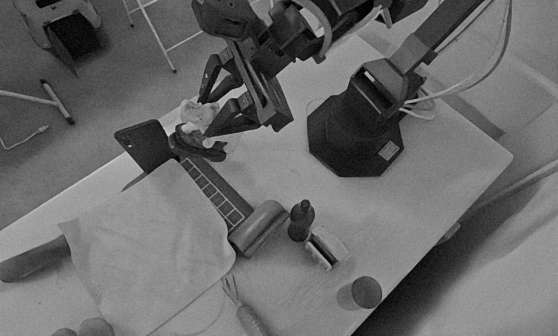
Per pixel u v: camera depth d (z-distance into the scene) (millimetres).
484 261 581
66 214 595
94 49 1881
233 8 269
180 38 1963
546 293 354
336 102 615
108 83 1801
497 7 643
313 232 472
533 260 439
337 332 520
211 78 382
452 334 448
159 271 553
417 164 657
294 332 519
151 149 563
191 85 1808
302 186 630
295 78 747
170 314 524
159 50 1917
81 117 1699
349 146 610
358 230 594
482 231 748
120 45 1927
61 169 1567
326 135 666
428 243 587
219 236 577
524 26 625
